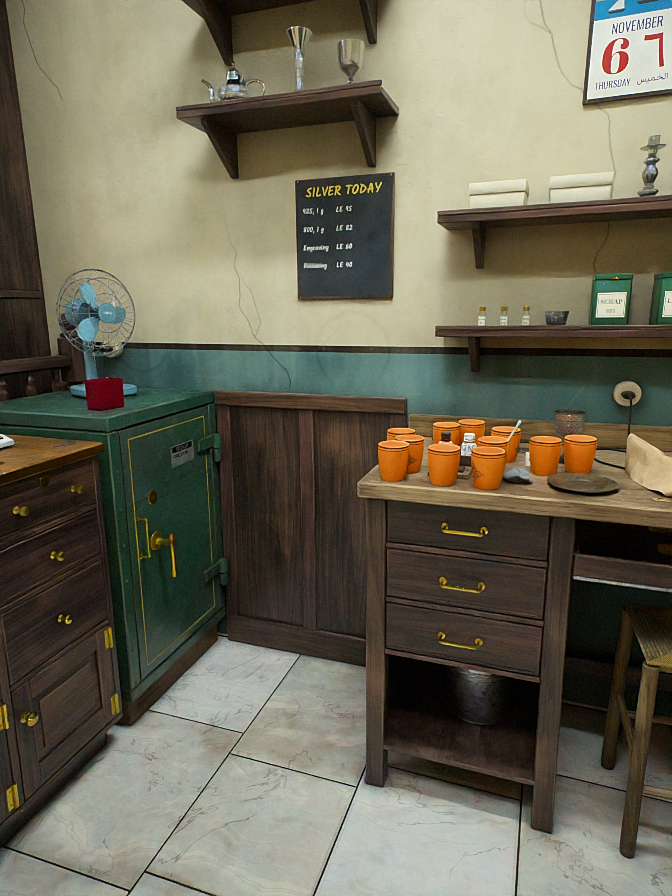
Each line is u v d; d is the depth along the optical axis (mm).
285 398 2042
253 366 2090
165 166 2038
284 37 1819
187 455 2012
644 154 1583
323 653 2219
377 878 1385
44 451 1504
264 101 1679
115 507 1693
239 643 2335
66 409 1758
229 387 2139
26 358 2093
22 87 2154
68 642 1558
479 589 1391
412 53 1713
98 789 1645
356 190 1833
